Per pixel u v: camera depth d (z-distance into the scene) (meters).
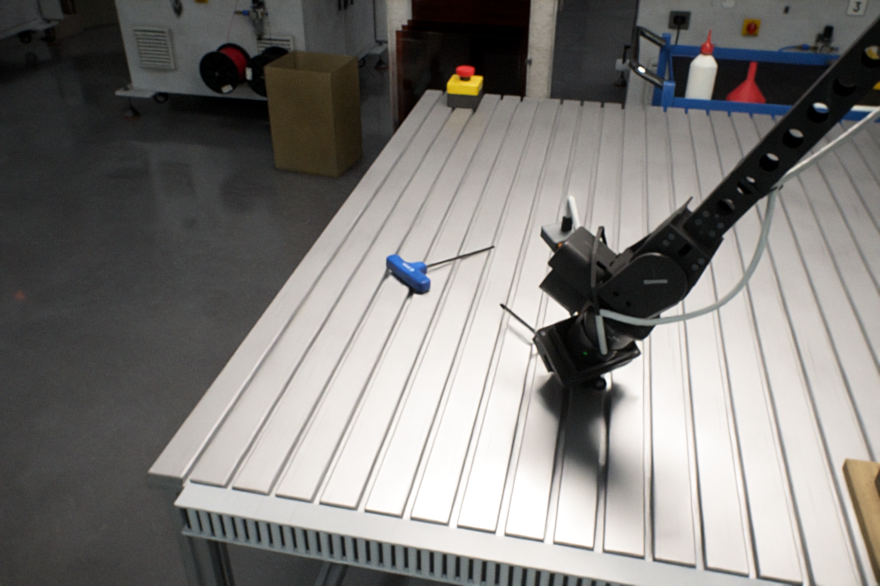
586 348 0.841
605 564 0.714
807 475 0.806
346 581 1.674
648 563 0.715
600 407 0.893
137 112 4.073
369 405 0.894
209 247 2.905
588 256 0.781
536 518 0.755
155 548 1.744
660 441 0.847
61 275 2.730
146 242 2.935
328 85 3.216
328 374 0.941
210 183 3.384
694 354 0.980
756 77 2.040
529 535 0.738
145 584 1.664
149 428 2.074
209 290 2.653
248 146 3.743
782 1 3.164
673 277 0.713
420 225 1.269
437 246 1.211
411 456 0.825
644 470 0.827
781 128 0.631
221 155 3.647
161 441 2.032
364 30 4.520
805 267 1.175
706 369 0.954
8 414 2.117
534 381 0.932
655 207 1.331
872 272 1.156
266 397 0.904
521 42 2.058
